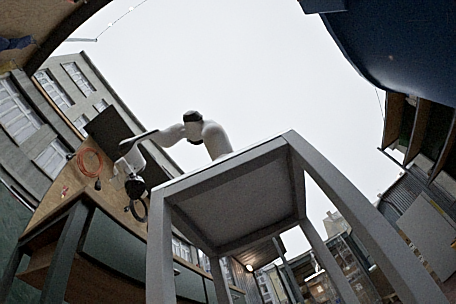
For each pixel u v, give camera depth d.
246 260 3.780
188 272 0.622
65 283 0.213
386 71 0.090
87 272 0.307
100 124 1.289
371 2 0.054
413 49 0.053
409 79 0.076
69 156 0.888
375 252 0.175
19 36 0.435
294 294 4.177
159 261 0.280
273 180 0.507
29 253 0.435
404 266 0.128
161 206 0.390
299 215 0.579
